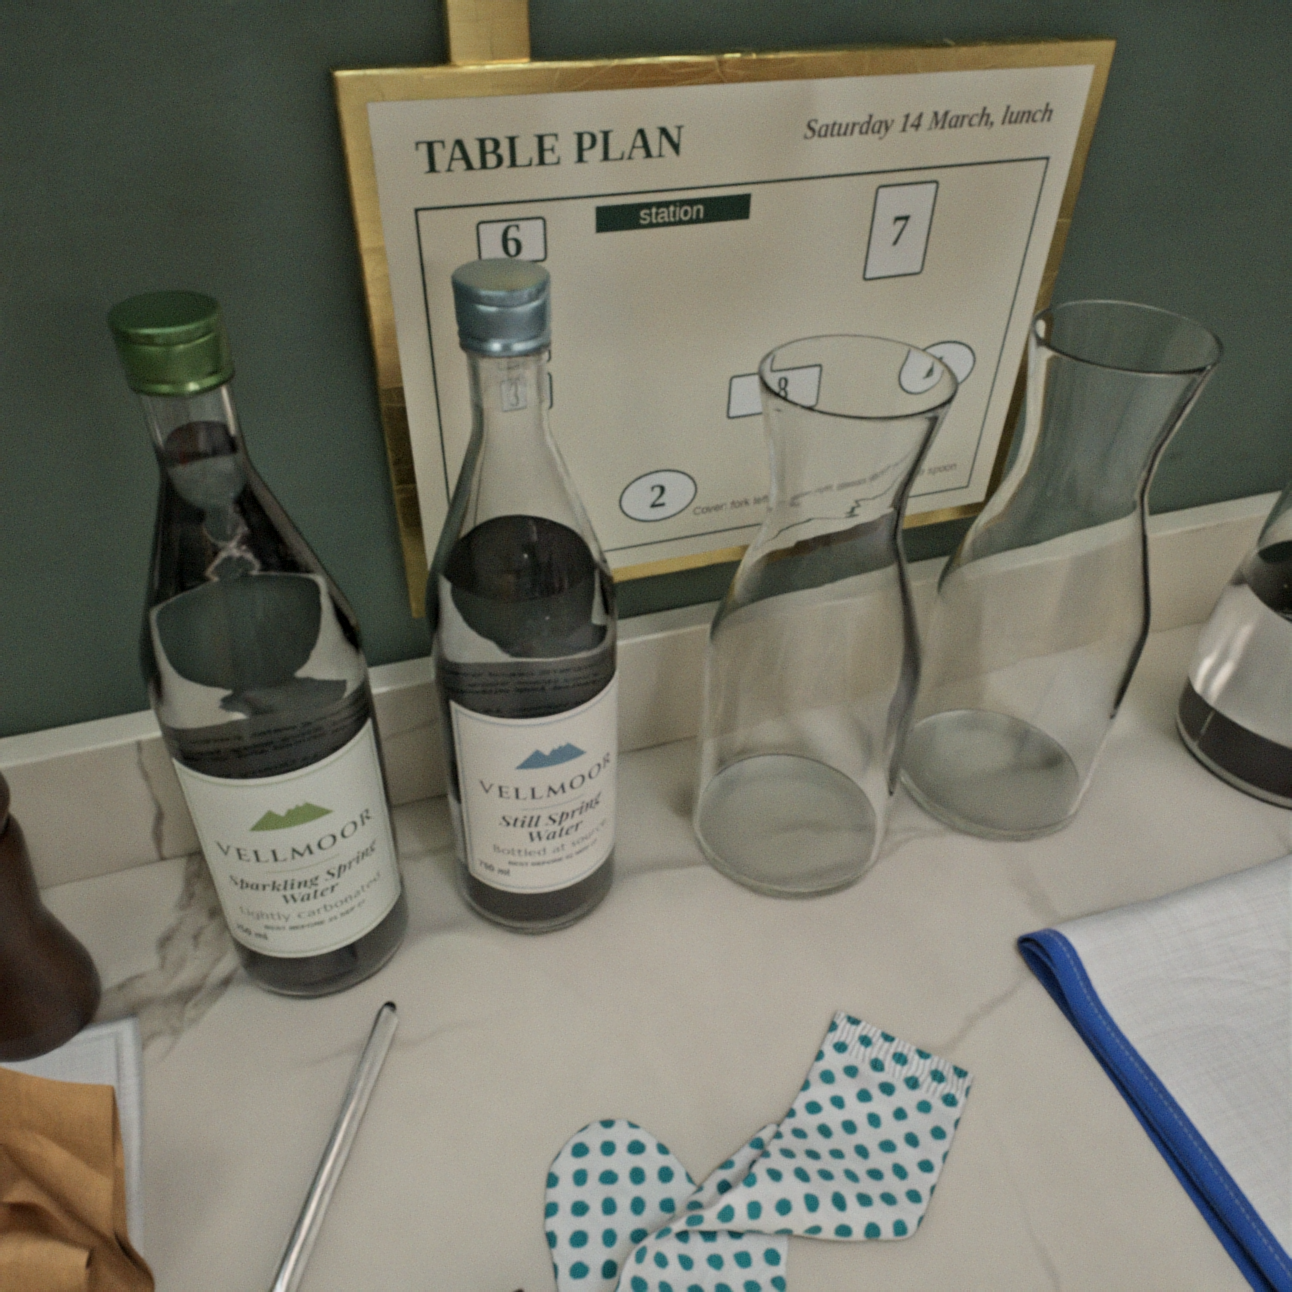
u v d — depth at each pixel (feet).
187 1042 1.528
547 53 1.316
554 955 1.648
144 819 1.709
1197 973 1.623
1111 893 1.771
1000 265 1.667
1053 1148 1.440
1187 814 1.911
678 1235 1.318
